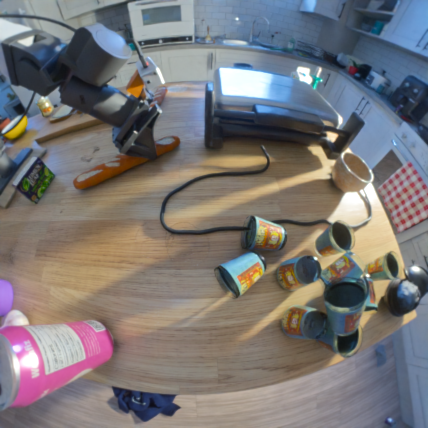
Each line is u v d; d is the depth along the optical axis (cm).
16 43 7.6
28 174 24.6
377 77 86.4
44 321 17.6
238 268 19.3
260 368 16.5
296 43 133.1
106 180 31.2
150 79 17.6
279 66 125.4
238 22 119.8
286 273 20.1
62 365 8.0
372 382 57.9
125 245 24.9
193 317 20.2
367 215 27.9
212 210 28.1
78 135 40.0
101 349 14.0
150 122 24.9
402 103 70.5
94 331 15.0
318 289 21.5
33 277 20.9
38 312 18.1
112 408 58.7
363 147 115.1
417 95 56.3
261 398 66.3
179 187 29.5
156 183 30.7
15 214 27.0
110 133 39.2
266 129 33.3
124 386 14.6
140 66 18.6
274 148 36.1
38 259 22.6
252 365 16.8
